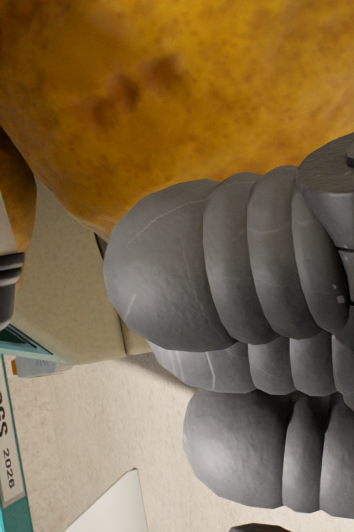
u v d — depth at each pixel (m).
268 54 0.212
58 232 0.617
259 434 0.108
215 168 0.219
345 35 0.217
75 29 0.212
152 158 0.218
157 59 0.212
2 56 0.222
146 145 0.218
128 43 0.211
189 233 0.081
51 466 2.008
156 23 0.209
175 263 0.081
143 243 0.082
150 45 0.211
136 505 1.656
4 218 0.270
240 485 0.109
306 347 0.096
